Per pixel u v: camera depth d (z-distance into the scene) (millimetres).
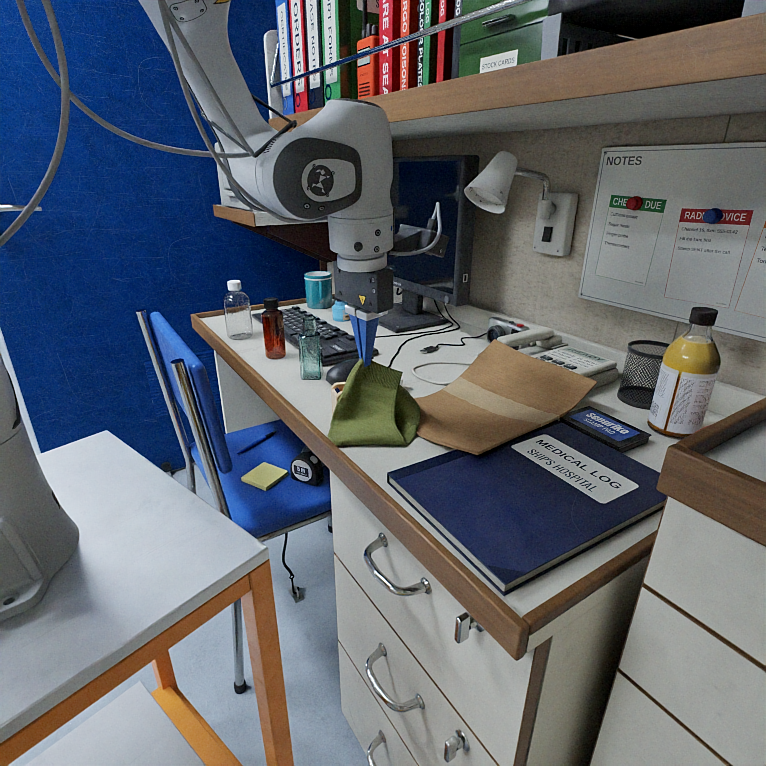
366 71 959
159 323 1050
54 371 1627
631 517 549
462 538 517
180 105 1563
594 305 992
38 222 1470
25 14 392
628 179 874
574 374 827
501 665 500
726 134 742
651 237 861
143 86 1495
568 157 970
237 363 1015
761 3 407
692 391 700
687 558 426
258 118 609
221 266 1803
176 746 742
